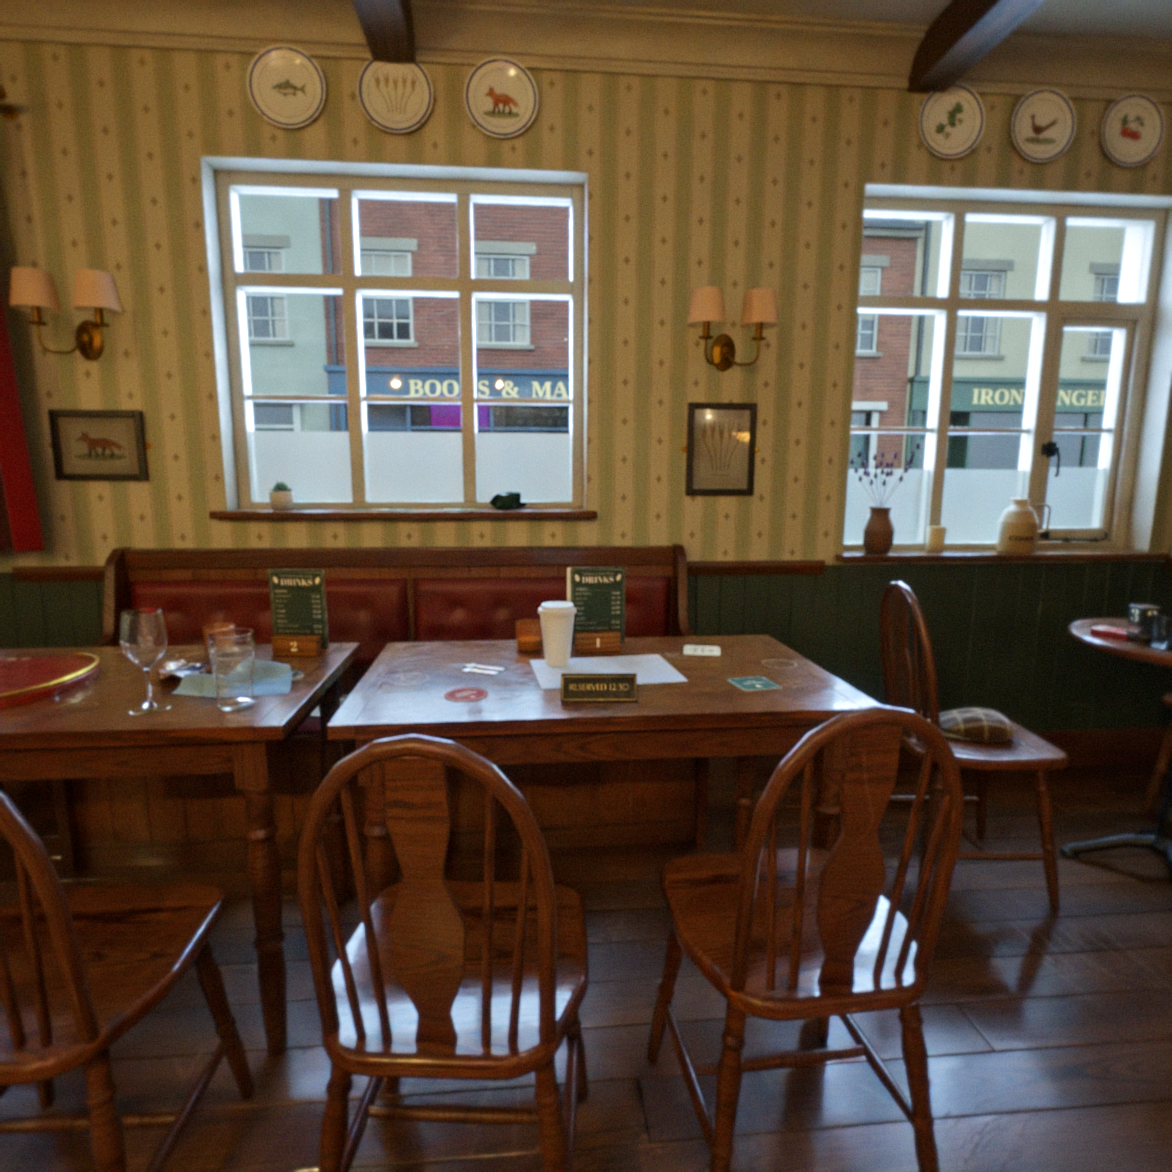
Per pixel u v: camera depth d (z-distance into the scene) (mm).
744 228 2484
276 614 1805
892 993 1032
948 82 2394
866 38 2348
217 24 2216
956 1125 1299
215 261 2399
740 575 2681
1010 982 1667
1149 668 2901
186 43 2226
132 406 2394
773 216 2487
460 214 2495
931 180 2517
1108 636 2026
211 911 1217
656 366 2531
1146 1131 1288
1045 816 1926
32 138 2244
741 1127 1294
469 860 2186
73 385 2368
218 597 2412
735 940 1014
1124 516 2904
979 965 1724
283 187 2431
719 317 2365
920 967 1076
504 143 2371
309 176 2432
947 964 1727
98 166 2273
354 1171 1210
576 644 1827
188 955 1114
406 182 2463
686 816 2294
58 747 1317
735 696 1472
